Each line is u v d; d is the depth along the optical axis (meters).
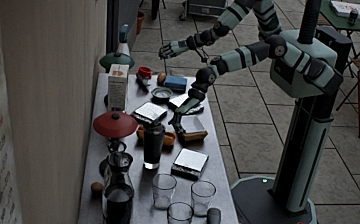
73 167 1.234
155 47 4.693
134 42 4.715
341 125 3.747
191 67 4.385
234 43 4.977
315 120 2.146
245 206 2.472
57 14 0.841
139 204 1.483
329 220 2.785
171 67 4.348
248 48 1.676
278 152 3.345
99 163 1.639
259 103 3.926
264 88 4.167
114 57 1.887
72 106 1.158
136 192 1.530
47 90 0.771
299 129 2.272
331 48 1.992
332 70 1.780
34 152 0.676
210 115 1.983
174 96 2.091
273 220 2.399
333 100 2.110
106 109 1.945
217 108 3.790
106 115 1.525
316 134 2.177
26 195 0.626
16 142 0.557
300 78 1.930
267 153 3.322
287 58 1.707
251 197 2.538
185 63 4.446
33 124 0.661
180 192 1.550
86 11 1.424
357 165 3.294
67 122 1.067
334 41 1.968
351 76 4.568
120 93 1.784
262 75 4.388
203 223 1.437
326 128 2.174
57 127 0.907
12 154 0.515
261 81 4.279
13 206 0.526
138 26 4.847
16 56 0.539
